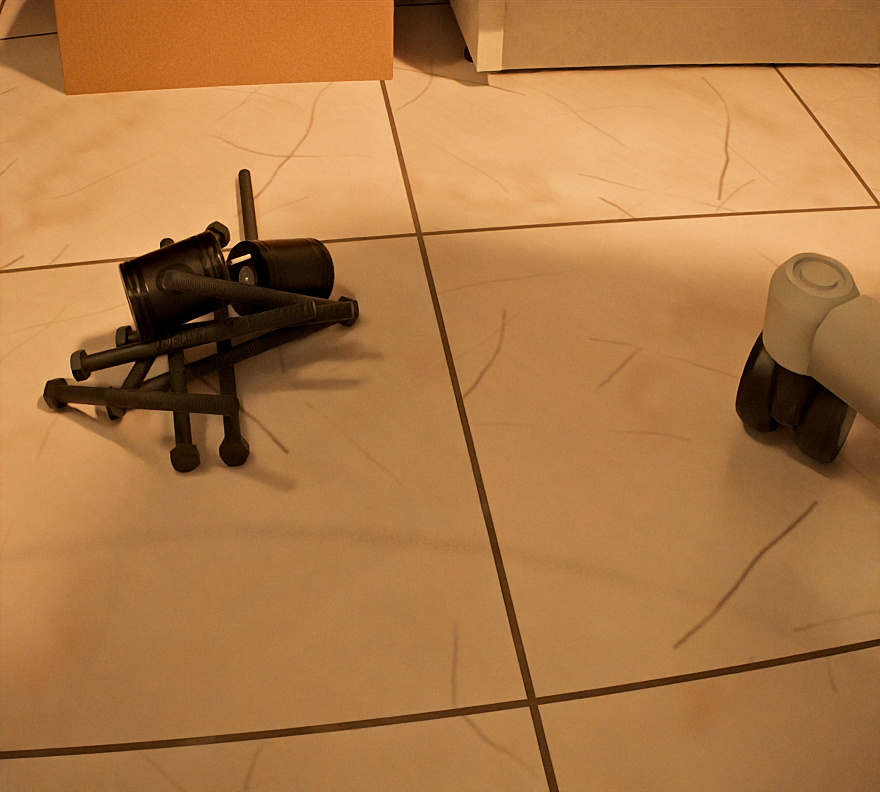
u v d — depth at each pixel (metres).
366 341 0.629
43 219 0.706
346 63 0.836
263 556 0.518
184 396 0.526
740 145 0.799
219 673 0.471
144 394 0.540
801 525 0.542
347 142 0.780
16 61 0.865
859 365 0.484
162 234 0.696
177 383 0.568
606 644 0.490
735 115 0.830
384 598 0.504
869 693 0.472
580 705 0.467
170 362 0.576
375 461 0.564
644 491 0.556
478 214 0.721
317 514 0.538
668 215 0.729
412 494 0.549
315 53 0.829
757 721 0.462
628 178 0.759
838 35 0.883
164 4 0.794
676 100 0.842
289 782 0.436
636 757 0.449
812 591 0.513
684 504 0.550
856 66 0.906
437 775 0.441
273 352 0.620
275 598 0.501
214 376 0.605
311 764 0.443
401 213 0.719
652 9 0.847
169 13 0.799
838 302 0.506
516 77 0.857
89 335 0.625
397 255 0.687
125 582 0.503
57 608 0.491
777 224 0.728
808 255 0.528
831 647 0.490
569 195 0.741
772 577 0.518
